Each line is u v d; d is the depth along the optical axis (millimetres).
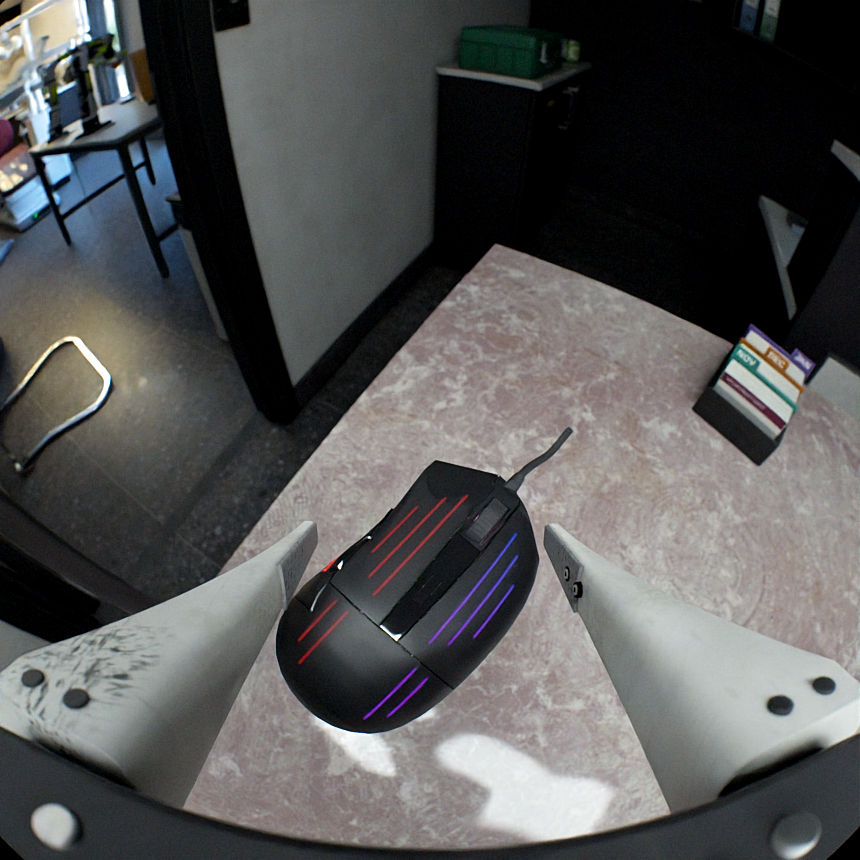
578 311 641
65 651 50
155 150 3148
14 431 1347
